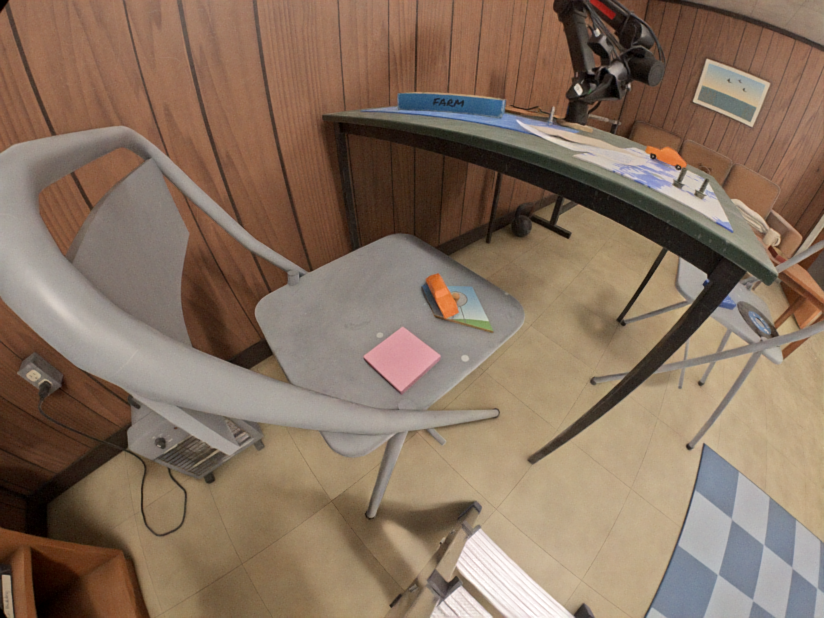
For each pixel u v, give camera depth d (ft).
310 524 1.712
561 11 1.432
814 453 1.606
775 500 1.416
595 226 5.725
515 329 1.361
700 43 3.765
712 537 1.387
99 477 1.442
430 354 1.188
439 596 0.596
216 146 1.433
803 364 2.790
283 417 0.351
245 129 1.514
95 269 0.211
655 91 5.630
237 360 2.524
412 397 1.072
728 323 1.464
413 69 2.108
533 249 4.708
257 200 1.909
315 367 1.143
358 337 1.278
